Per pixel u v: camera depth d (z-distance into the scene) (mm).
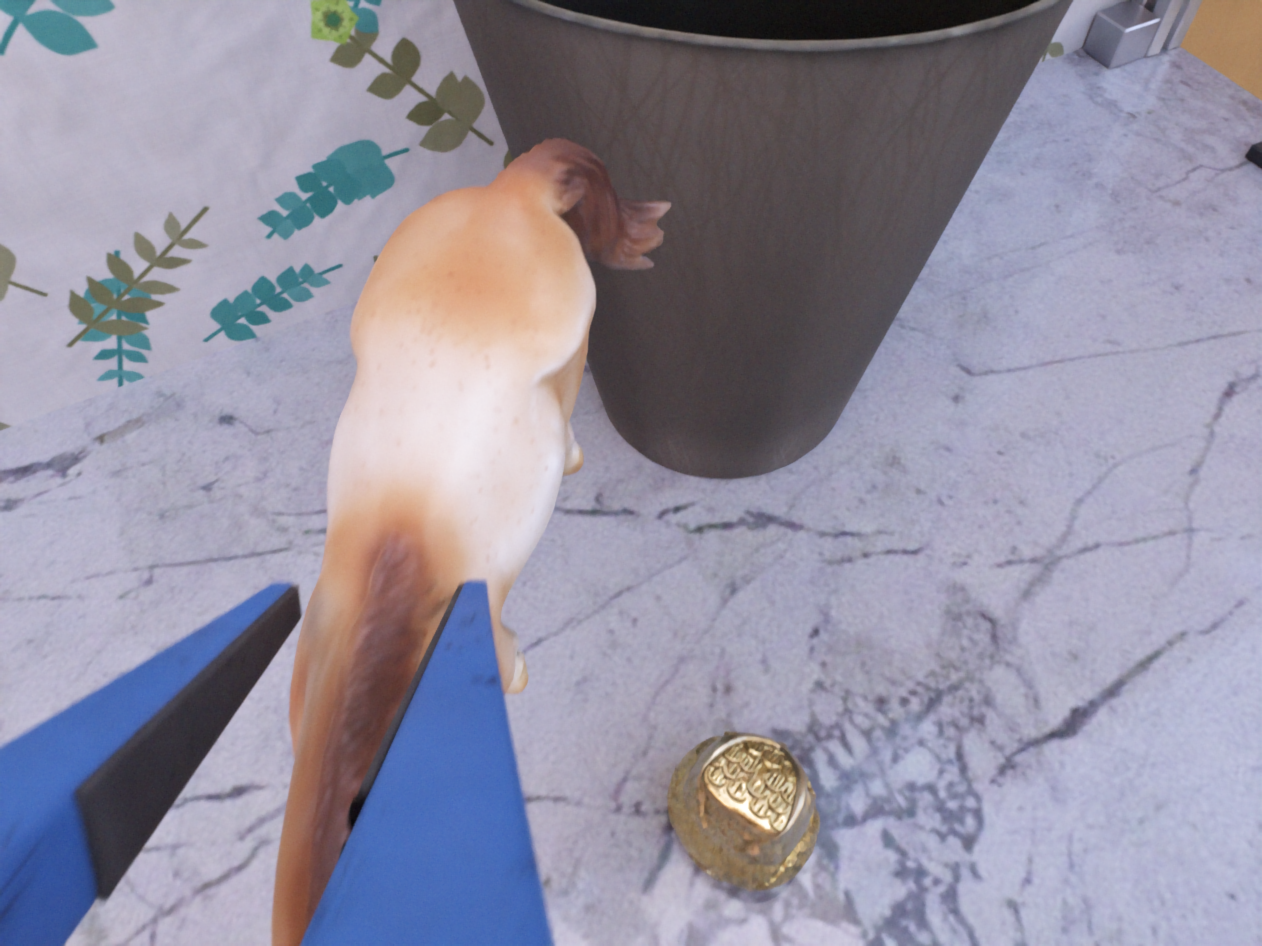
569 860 415
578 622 484
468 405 165
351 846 78
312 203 560
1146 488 505
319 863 116
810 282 366
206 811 439
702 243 352
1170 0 696
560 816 427
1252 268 595
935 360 569
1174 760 420
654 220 271
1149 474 510
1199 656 448
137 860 428
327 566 160
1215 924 380
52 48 430
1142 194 644
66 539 538
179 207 524
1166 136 679
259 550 524
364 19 484
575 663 470
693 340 411
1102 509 500
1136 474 511
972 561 487
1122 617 463
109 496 554
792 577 490
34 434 588
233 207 539
